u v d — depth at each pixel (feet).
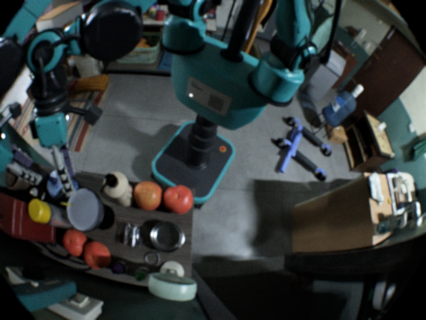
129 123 5.156
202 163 4.003
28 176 0.733
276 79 1.435
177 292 0.816
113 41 0.557
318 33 4.040
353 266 1.969
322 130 6.905
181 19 1.426
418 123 3.265
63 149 0.910
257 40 9.515
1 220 0.552
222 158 4.348
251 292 3.670
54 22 4.184
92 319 0.456
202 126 2.872
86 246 1.162
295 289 3.760
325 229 3.339
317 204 3.830
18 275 0.335
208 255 3.992
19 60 0.337
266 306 3.493
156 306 0.945
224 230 4.355
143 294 1.158
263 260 4.135
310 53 1.101
